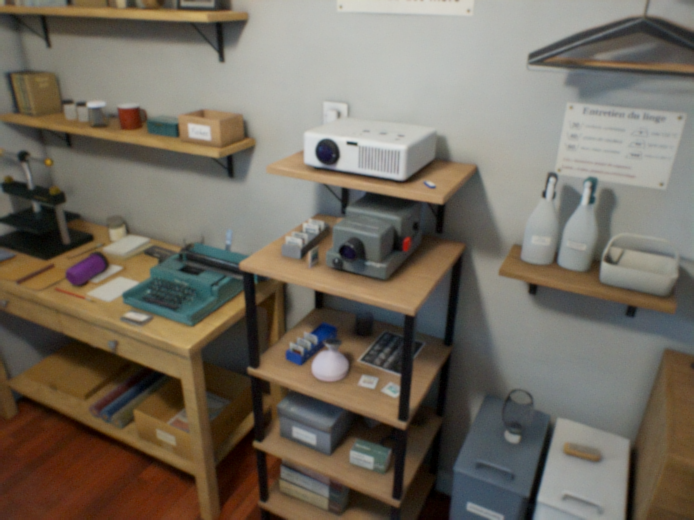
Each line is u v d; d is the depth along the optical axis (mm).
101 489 2138
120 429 2179
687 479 1185
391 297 1380
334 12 1615
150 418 2047
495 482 1478
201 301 1855
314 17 1649
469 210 1660
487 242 1673
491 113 1521
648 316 1538
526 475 1501
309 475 1895
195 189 2143
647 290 1367
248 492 2135
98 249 2260
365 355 1764
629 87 1347
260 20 1734
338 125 1552
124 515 2035
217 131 1768
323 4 1620
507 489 1462
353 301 1998
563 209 1532
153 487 2150
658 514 1250
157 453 2070
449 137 1601
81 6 1910
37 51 2250
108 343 1816
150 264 2145
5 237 2277
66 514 2036
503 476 1496
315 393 1602
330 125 1551
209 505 1969
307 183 1891
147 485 2158
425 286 1434
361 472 1721
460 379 1915
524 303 1694
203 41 1862
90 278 2011
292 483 1950
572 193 1504
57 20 2132
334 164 1473
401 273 1497
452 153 1616
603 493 1450
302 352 1712
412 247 1574
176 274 1883
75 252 2232
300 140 1838
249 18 1749
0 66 2219
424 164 1514
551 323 1679
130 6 1946
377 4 1545
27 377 2445
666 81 1308
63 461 2261
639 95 1344
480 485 1505
